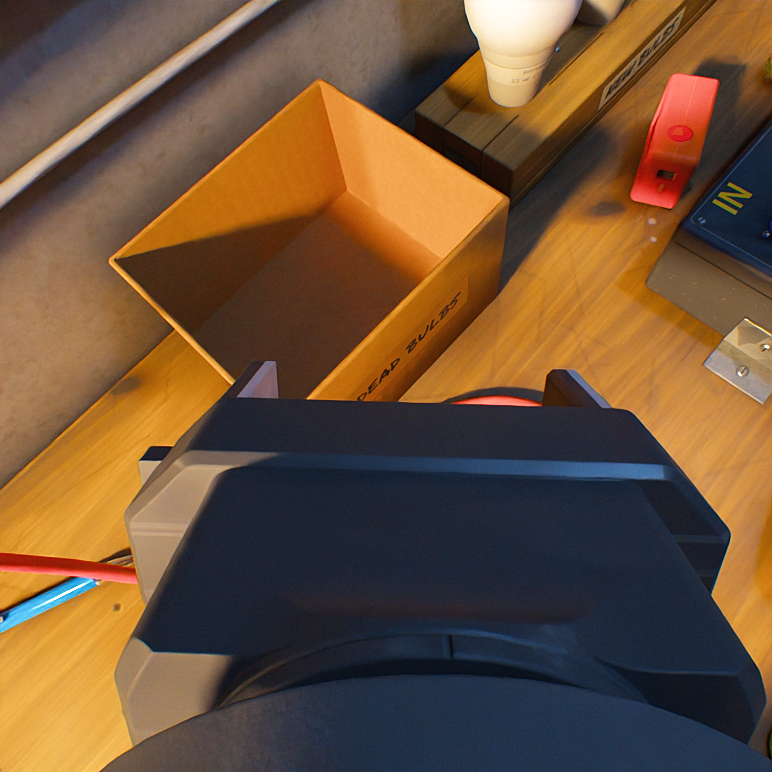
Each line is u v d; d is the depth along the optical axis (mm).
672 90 370
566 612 72
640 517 92
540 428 113
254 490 97
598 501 96
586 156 418
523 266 391
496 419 116
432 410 119
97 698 322
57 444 386
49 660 334
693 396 342
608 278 379
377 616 68
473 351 372
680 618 73
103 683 325
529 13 307
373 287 395
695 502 103
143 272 332
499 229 307
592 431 112
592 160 416
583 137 425
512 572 80
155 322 396
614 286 376
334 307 393
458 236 357
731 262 305
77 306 339
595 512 93
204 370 393
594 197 404
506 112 384
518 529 89
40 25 236
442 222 359
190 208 329
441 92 399
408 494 97
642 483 101
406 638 61
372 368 296
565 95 384
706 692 67
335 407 120
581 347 363
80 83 262
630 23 400
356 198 426
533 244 396
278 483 99
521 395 357
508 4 306
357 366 280
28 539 363
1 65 235
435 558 83
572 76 389
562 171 416
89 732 316
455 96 396
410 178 347
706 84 368
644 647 69
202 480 104
